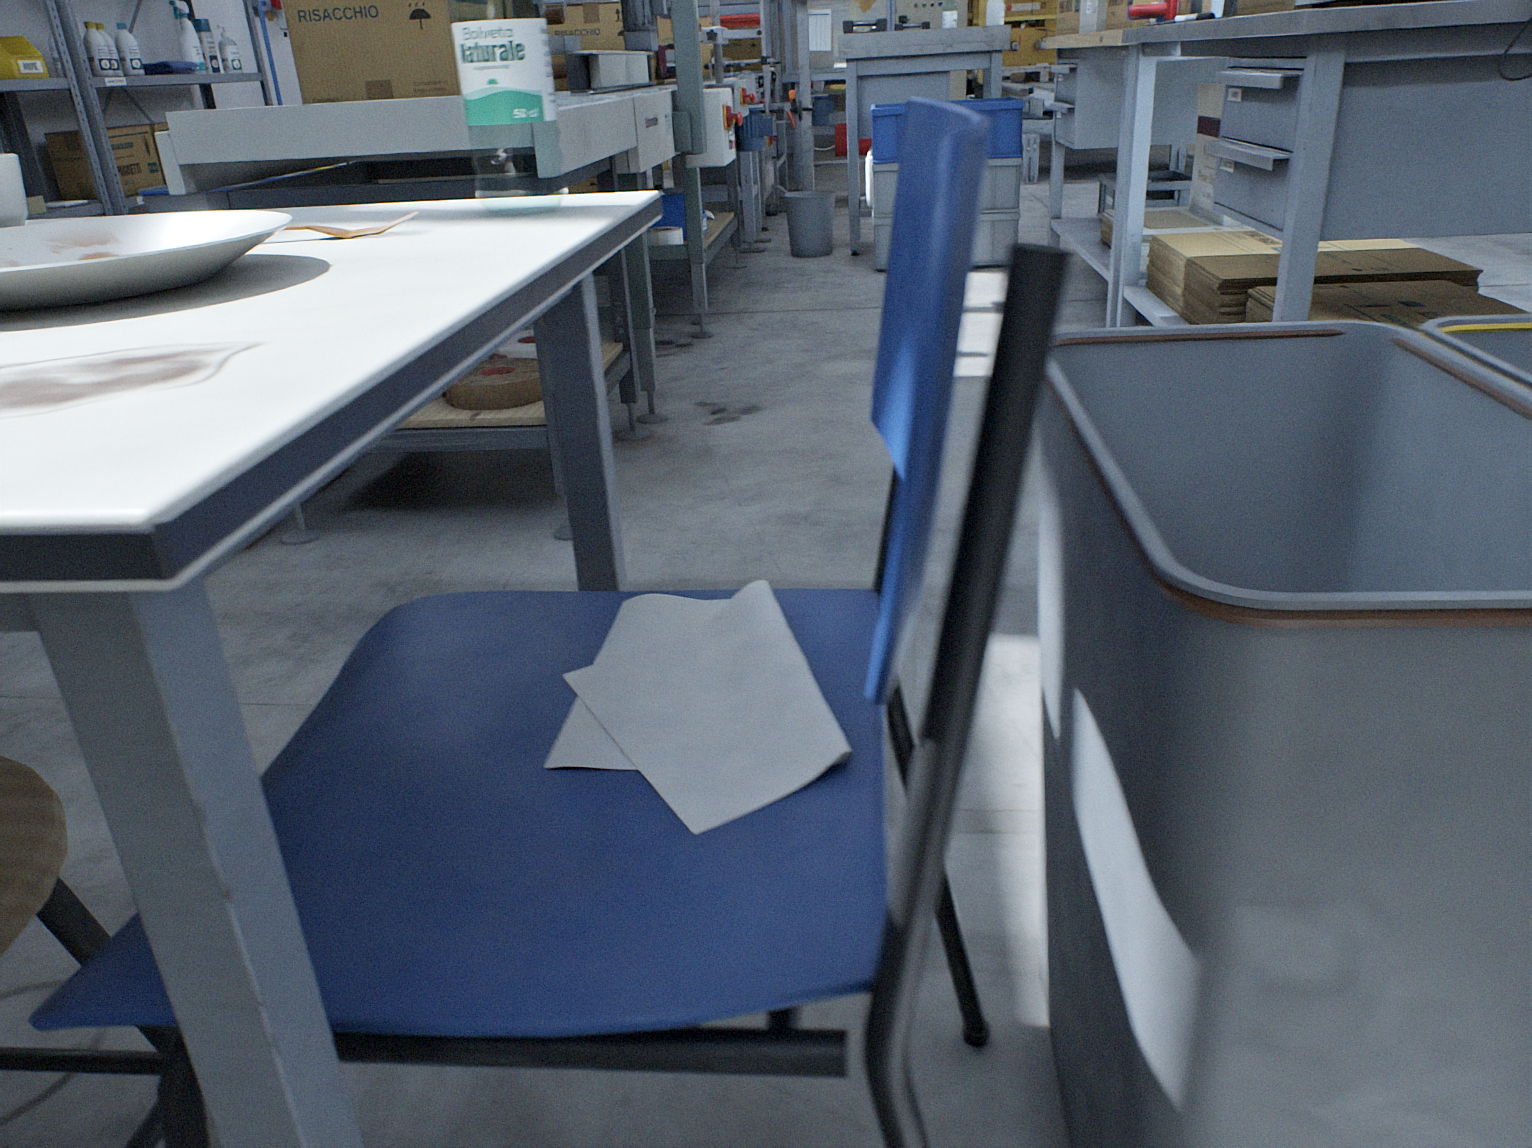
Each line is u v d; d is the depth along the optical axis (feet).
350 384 1.215
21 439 1.076
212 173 6.717
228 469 0.976
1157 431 3.033
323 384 1.213
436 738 2.333
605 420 3.008
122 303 1.762
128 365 1.339
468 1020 1.594
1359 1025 1.831
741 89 13.886
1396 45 5.800
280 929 1.355
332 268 1.986
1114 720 2.084
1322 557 3.097
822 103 29.761
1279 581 3.160
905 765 2.935
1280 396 2.971
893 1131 1.643
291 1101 1.377
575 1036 1.655
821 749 2.128
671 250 12.034
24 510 0.890
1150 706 1.772
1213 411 3.000
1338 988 1.800
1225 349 2.938
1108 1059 2.345
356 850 1.995
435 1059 1.668
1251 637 1.542
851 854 1.873
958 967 3.242
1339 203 6.248
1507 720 1.559
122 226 2.185
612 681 2.503
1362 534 2.958
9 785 2.202
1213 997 1.839
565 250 2.059
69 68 11.743
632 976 1.655
